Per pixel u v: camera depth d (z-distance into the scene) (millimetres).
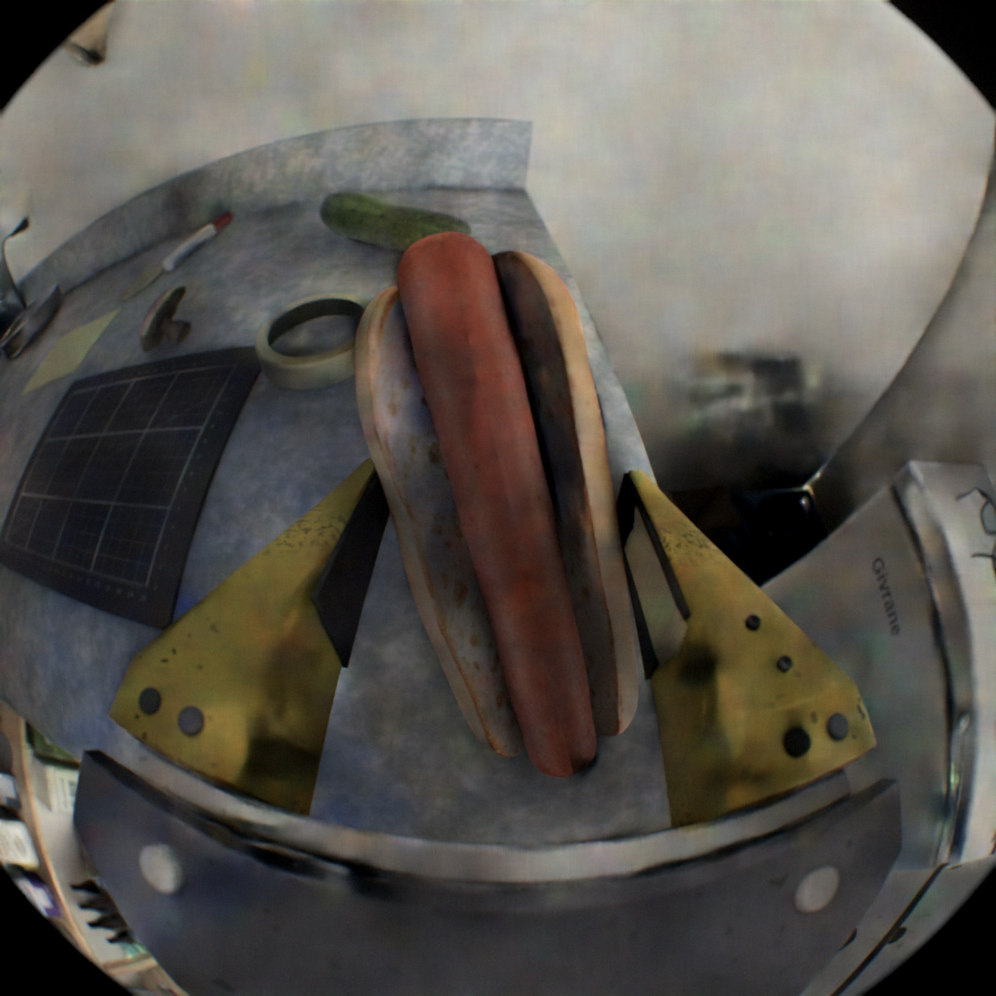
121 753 85
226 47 155
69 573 120
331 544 68
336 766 108
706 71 251
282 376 188
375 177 387
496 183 415
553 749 84
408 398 80
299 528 70
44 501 138
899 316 549
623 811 105
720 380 762
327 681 61
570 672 83
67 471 152
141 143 219
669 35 213
